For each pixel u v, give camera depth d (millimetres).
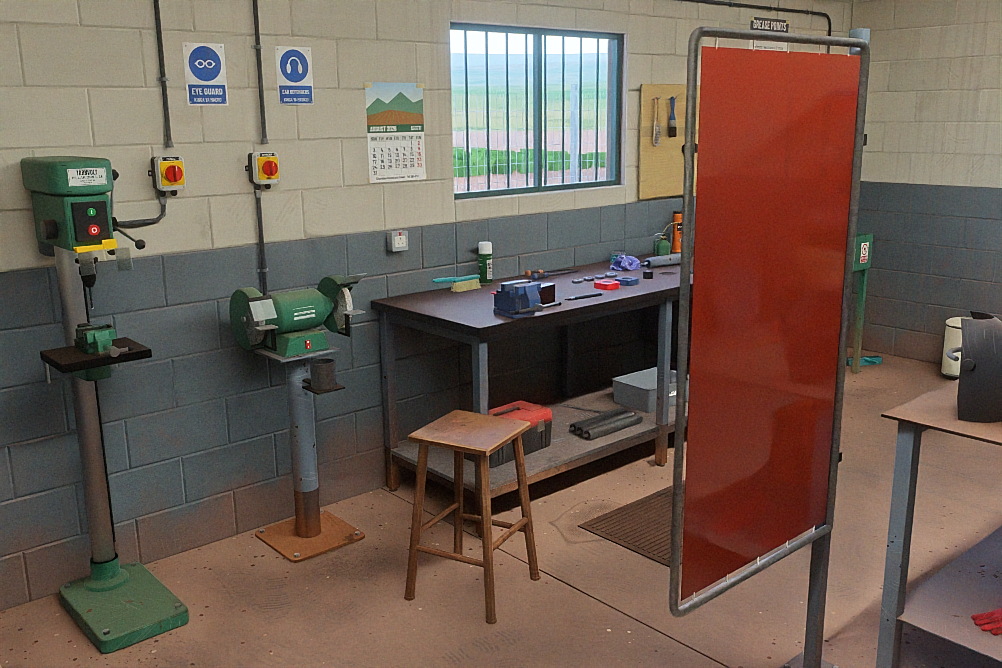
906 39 6028
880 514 3934
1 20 2946
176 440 3575
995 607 2805
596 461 4572
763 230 2210
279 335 3547
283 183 3693
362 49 3827
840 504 4039
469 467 3957
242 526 3828
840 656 2919
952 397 2781
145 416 3478
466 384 4524
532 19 4410
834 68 2298
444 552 3198
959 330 5761
